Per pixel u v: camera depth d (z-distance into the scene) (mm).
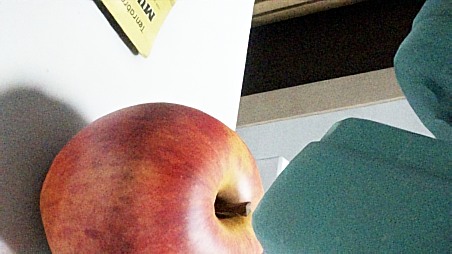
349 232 59
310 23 1923
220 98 392
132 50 347
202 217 258
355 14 1860
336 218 60
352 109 1547
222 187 275
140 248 254
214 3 398
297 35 1929
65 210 266
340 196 61
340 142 66
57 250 273
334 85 1580
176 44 371
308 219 62
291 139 1597
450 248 53
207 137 269
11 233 282
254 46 1989
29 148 295
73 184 265
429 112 77
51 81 308
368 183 60
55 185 273
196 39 383
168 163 257
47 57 307
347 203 60
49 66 308
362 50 1808
